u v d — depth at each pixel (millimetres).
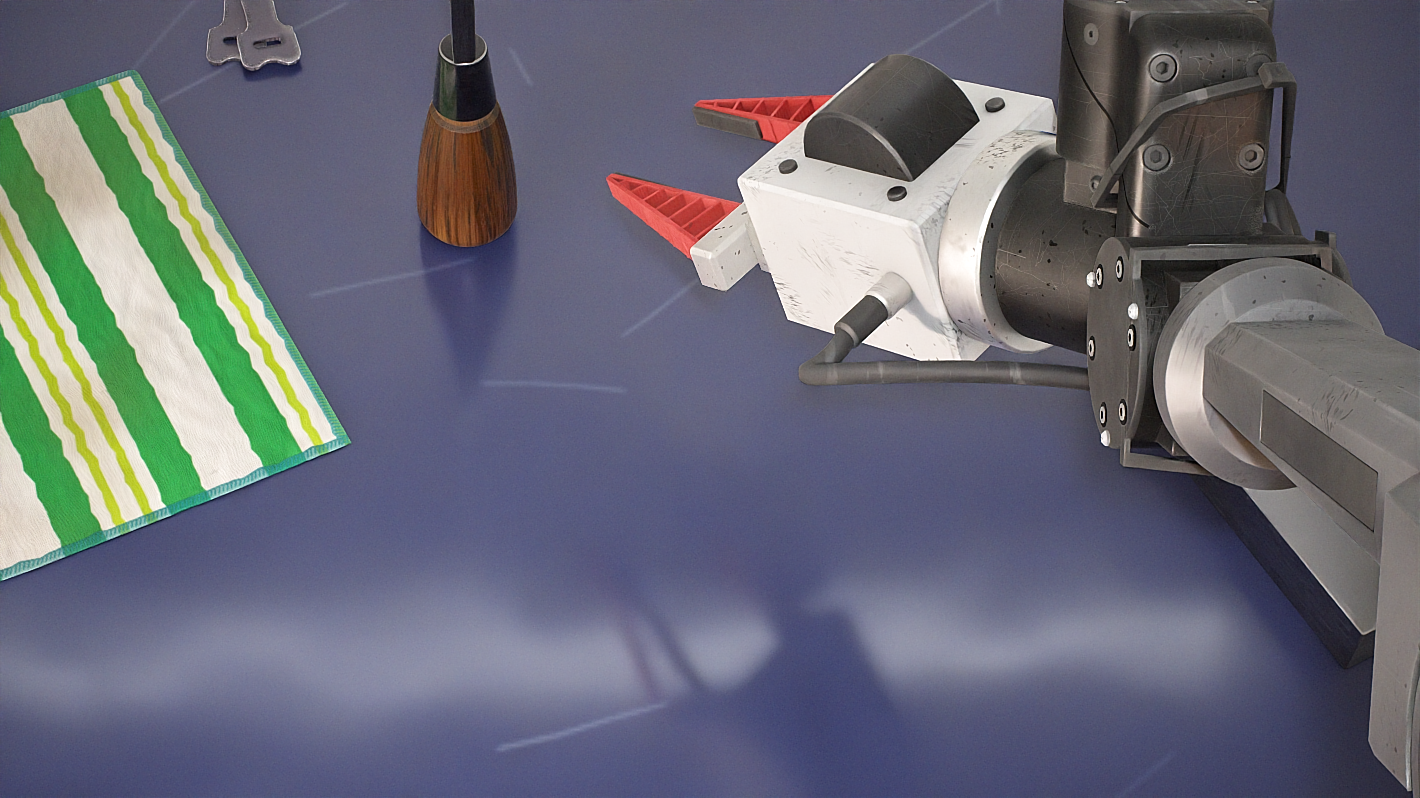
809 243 759
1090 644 884
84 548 882
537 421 929
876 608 888
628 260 979
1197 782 853
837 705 863
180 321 946
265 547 888
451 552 891
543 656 867
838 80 1046
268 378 932
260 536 891
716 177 1009
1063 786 849
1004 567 902
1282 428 524
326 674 858
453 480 910
